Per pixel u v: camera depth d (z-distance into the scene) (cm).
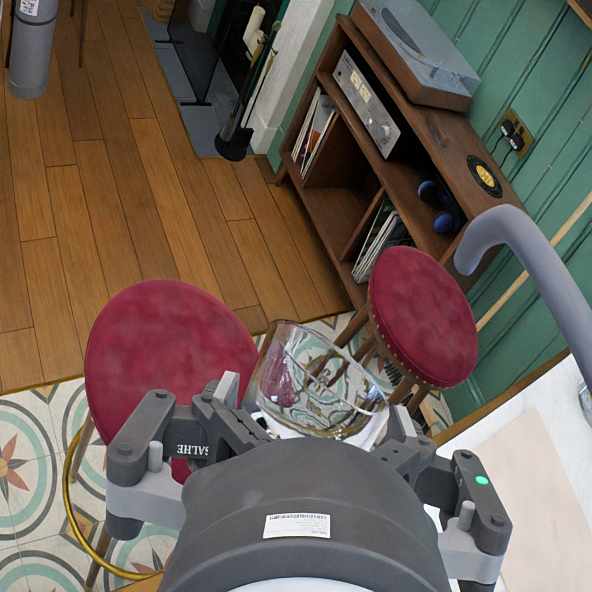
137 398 80.6
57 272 173.4
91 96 227.1
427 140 168.0
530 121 177.5
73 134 210.0
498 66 185.4
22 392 146.0
